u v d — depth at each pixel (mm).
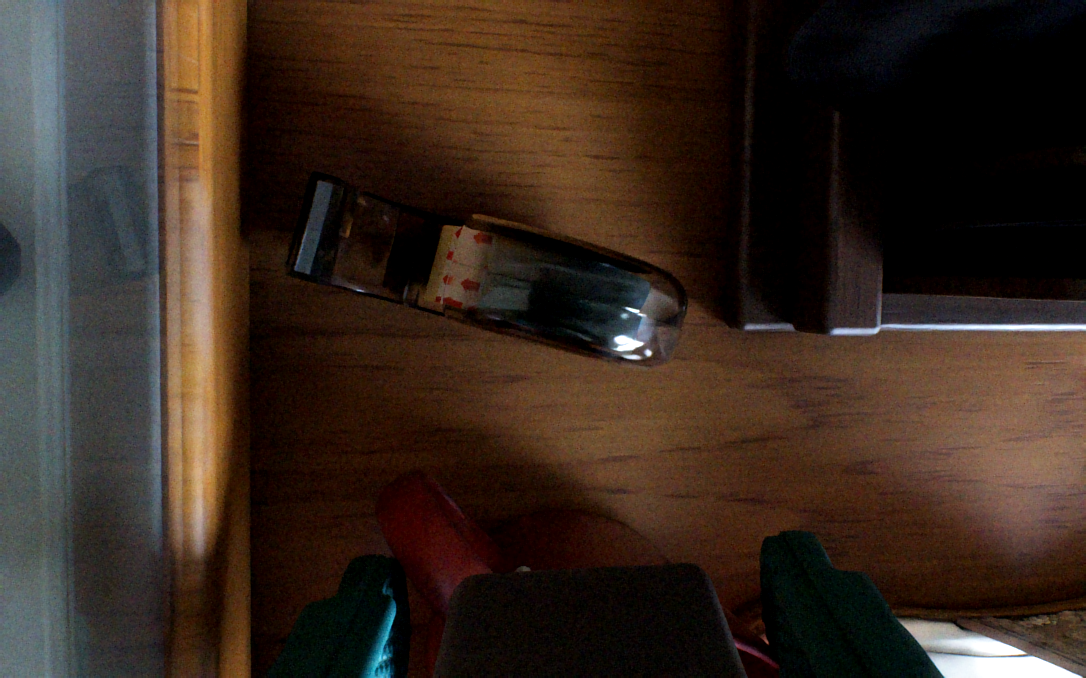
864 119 251
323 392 268
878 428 307
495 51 272
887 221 289
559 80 277
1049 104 225
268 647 270
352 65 264
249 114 259
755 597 301
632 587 109
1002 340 314
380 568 198
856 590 172
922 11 148
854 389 304
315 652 163
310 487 269
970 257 296
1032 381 318
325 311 267
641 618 102
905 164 289
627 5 280
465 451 278
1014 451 318
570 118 278
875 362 305
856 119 261
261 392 265
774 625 200
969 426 314
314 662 159
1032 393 318
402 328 272
